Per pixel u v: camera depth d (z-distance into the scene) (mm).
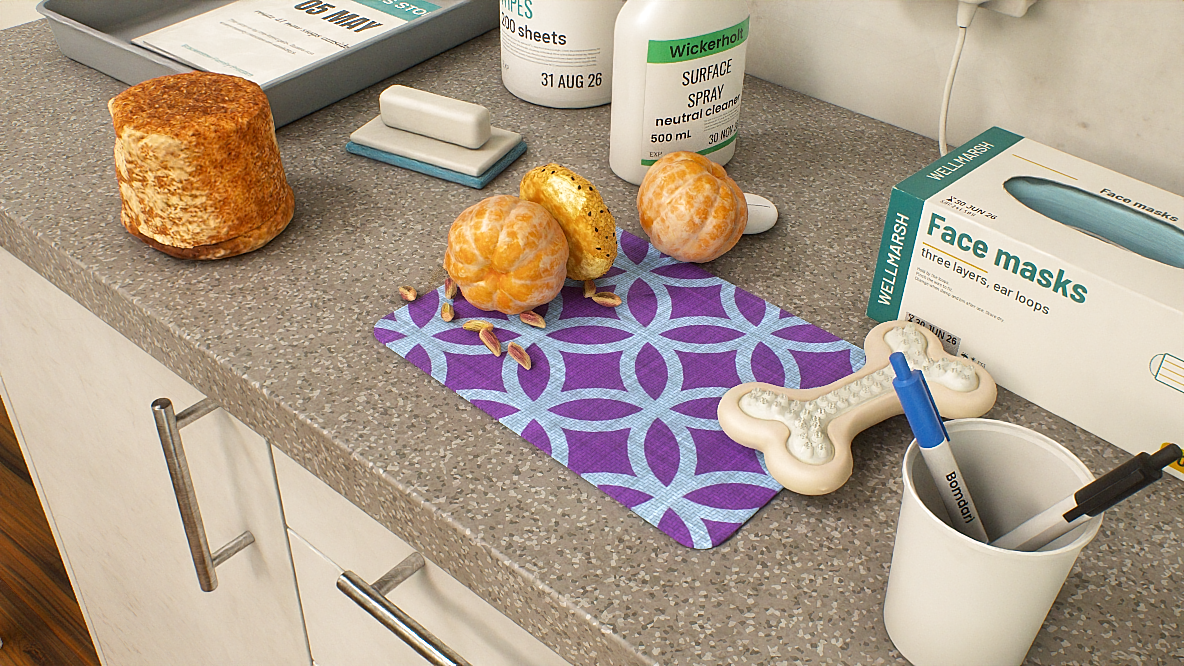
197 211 660
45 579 1629
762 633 474
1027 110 781
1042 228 574
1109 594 496
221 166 656
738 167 791
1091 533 408
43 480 1118
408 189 755
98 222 713
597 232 628
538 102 856
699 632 474
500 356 613
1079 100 755
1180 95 713
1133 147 746
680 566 502
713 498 532
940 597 431
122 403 864
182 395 776
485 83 888
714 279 677
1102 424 572
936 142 829
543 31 820
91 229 706
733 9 720
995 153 637
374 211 732
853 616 483
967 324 606
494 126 830
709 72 729
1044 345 577
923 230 601
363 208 735
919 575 436
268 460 730
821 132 837
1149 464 390
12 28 944
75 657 1525
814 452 526
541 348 619
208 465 804
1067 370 574
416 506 534
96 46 860
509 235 603
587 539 513
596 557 505
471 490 536
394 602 701
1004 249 571
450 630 666
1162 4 696
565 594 488
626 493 533
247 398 606
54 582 1625
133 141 640
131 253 686
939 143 775
